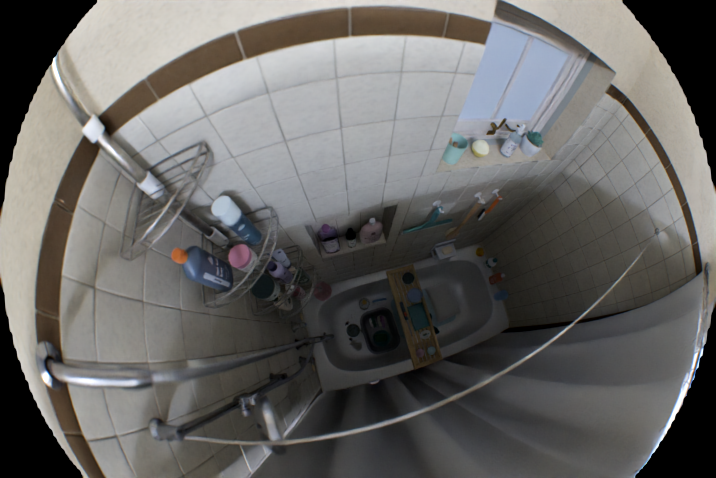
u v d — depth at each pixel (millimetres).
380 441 619
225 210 396
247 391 518
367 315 1781
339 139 418
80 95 88
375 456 483
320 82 289
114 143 186
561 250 910
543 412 328
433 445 364
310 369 1248
